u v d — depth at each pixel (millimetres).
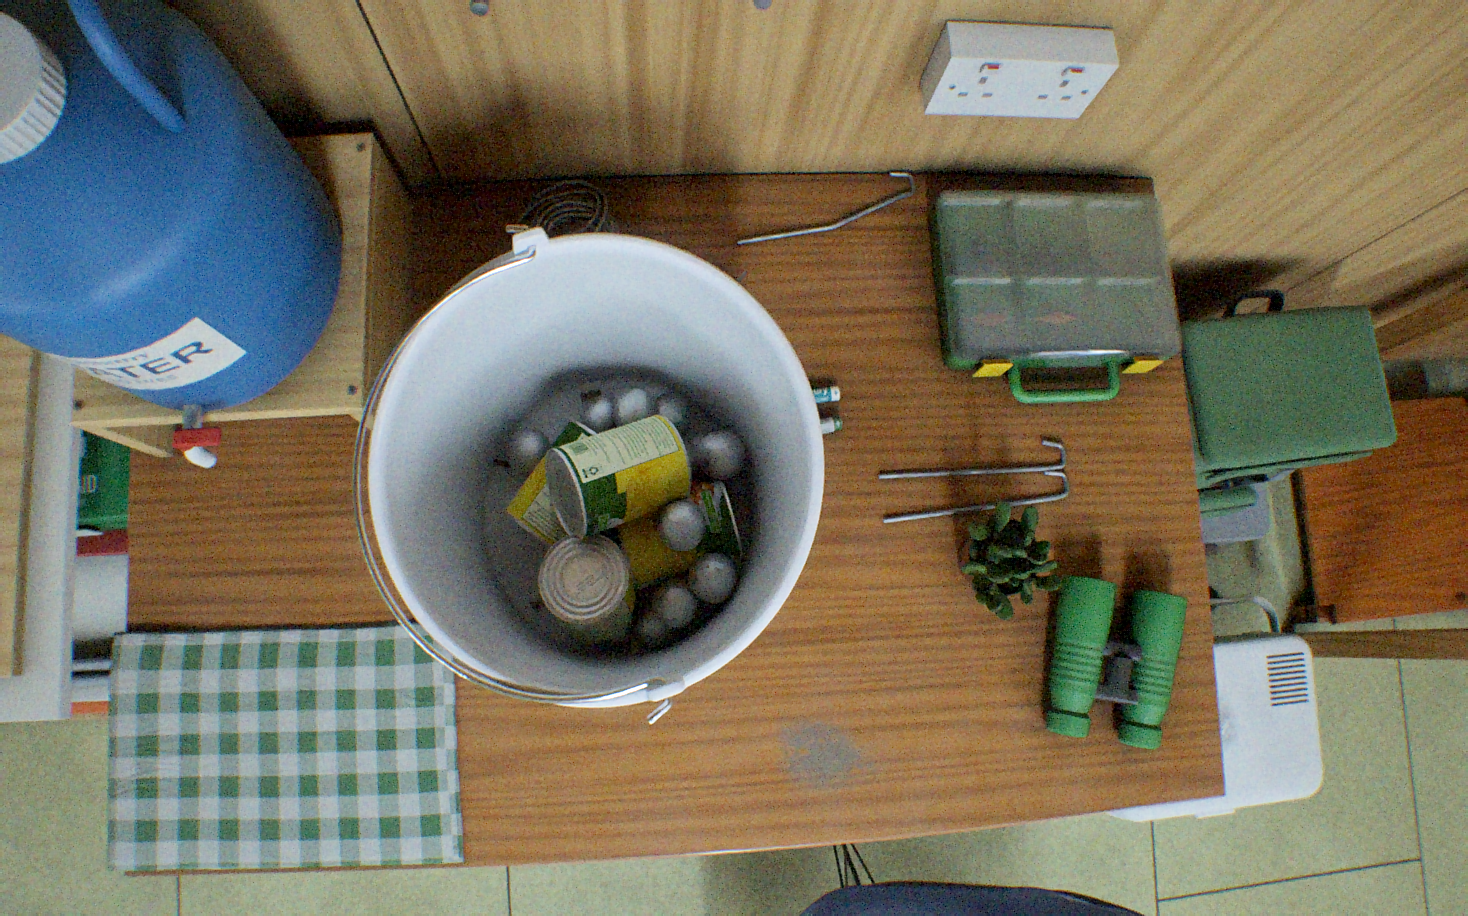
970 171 993
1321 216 1131
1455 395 1900
